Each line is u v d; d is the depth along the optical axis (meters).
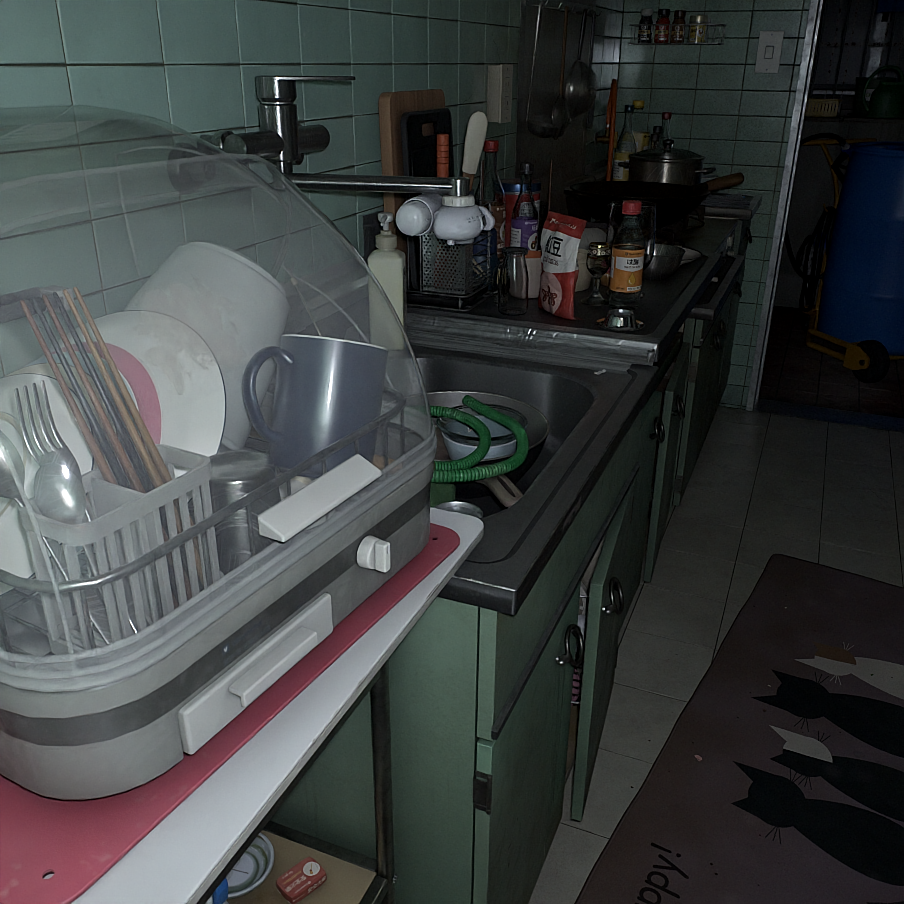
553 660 1.131
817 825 1.521
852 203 3.615
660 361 1.959
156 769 0.552
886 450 3.005
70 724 0.512
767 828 1.514
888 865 1.446
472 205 1.131
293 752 0.600
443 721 0.928
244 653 0.603
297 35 1.276
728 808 1.553
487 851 0.978
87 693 0.503
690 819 1.531
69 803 0.552
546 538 0.909
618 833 1.502
